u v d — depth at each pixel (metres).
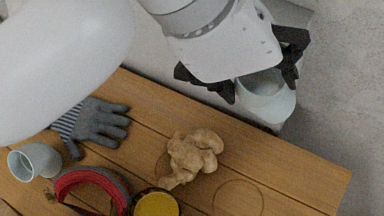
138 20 0.623
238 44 0.332
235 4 0.300
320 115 0.737
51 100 0.199
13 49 0.171
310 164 0.660
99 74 0.208
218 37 0.322
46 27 0.173
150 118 0.752
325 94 0.663
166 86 0.820
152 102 0.769
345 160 0.847
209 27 0.309
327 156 0.884
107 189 0.623
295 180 0.651
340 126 0.729
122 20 0.196
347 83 0.597
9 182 0.726
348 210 1.143
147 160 0.710
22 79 0.180
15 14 0.169
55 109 0.206
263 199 0.643
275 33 0.343
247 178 0.666
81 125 0.747
